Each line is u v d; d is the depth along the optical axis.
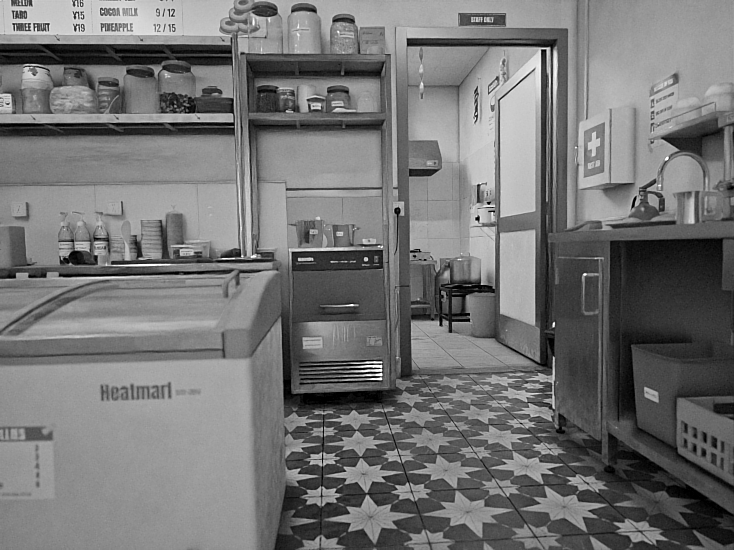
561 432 2.209
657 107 2.447
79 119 2.746
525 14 3.182
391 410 2.571
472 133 5.546
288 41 2.890
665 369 1.559
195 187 3.110
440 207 6.128
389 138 2.857
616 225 1.718
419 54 4.605
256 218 3.108
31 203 3.055
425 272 6.083
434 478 1.808
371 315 2.635
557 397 2.173
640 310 1.791
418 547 1.395
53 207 3.064
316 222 2.780
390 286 2.908
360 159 3.171
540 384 2.995
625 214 2.733
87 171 3.071
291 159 3.144
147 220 2.964
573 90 3.230
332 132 3.150
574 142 3.251
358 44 2.964
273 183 3.138
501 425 2.327
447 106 6.069
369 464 1.936
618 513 1.550
